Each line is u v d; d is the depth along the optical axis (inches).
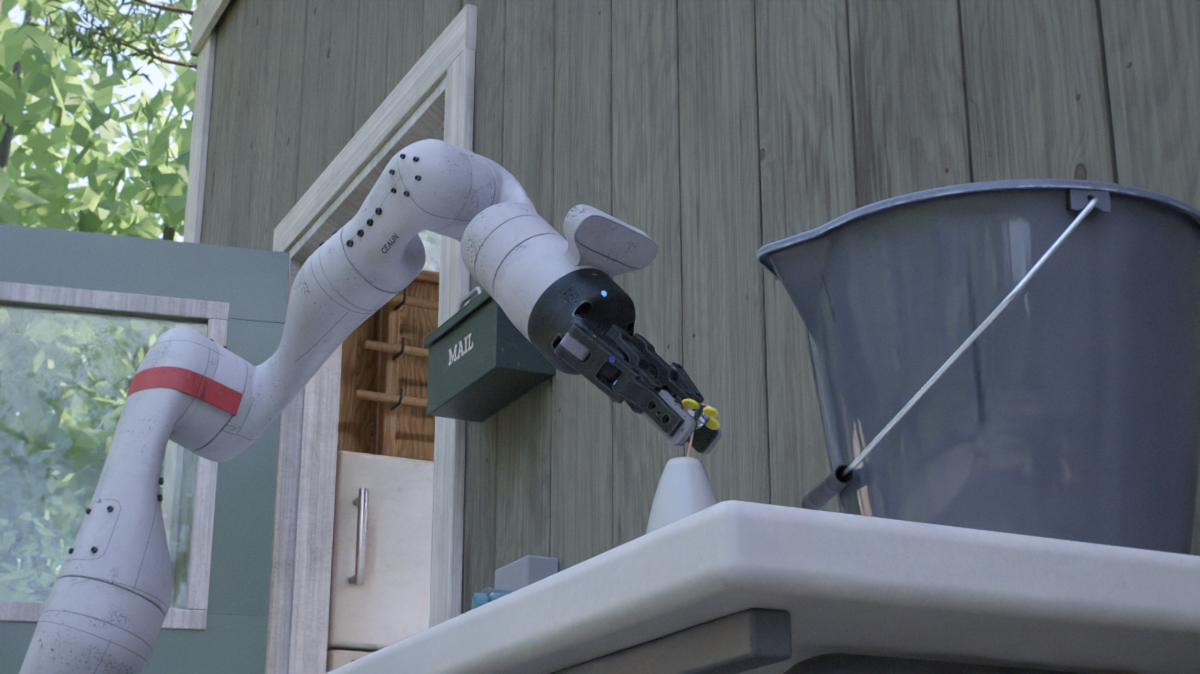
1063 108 68.37
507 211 54.17
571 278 51.76
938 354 47.27
